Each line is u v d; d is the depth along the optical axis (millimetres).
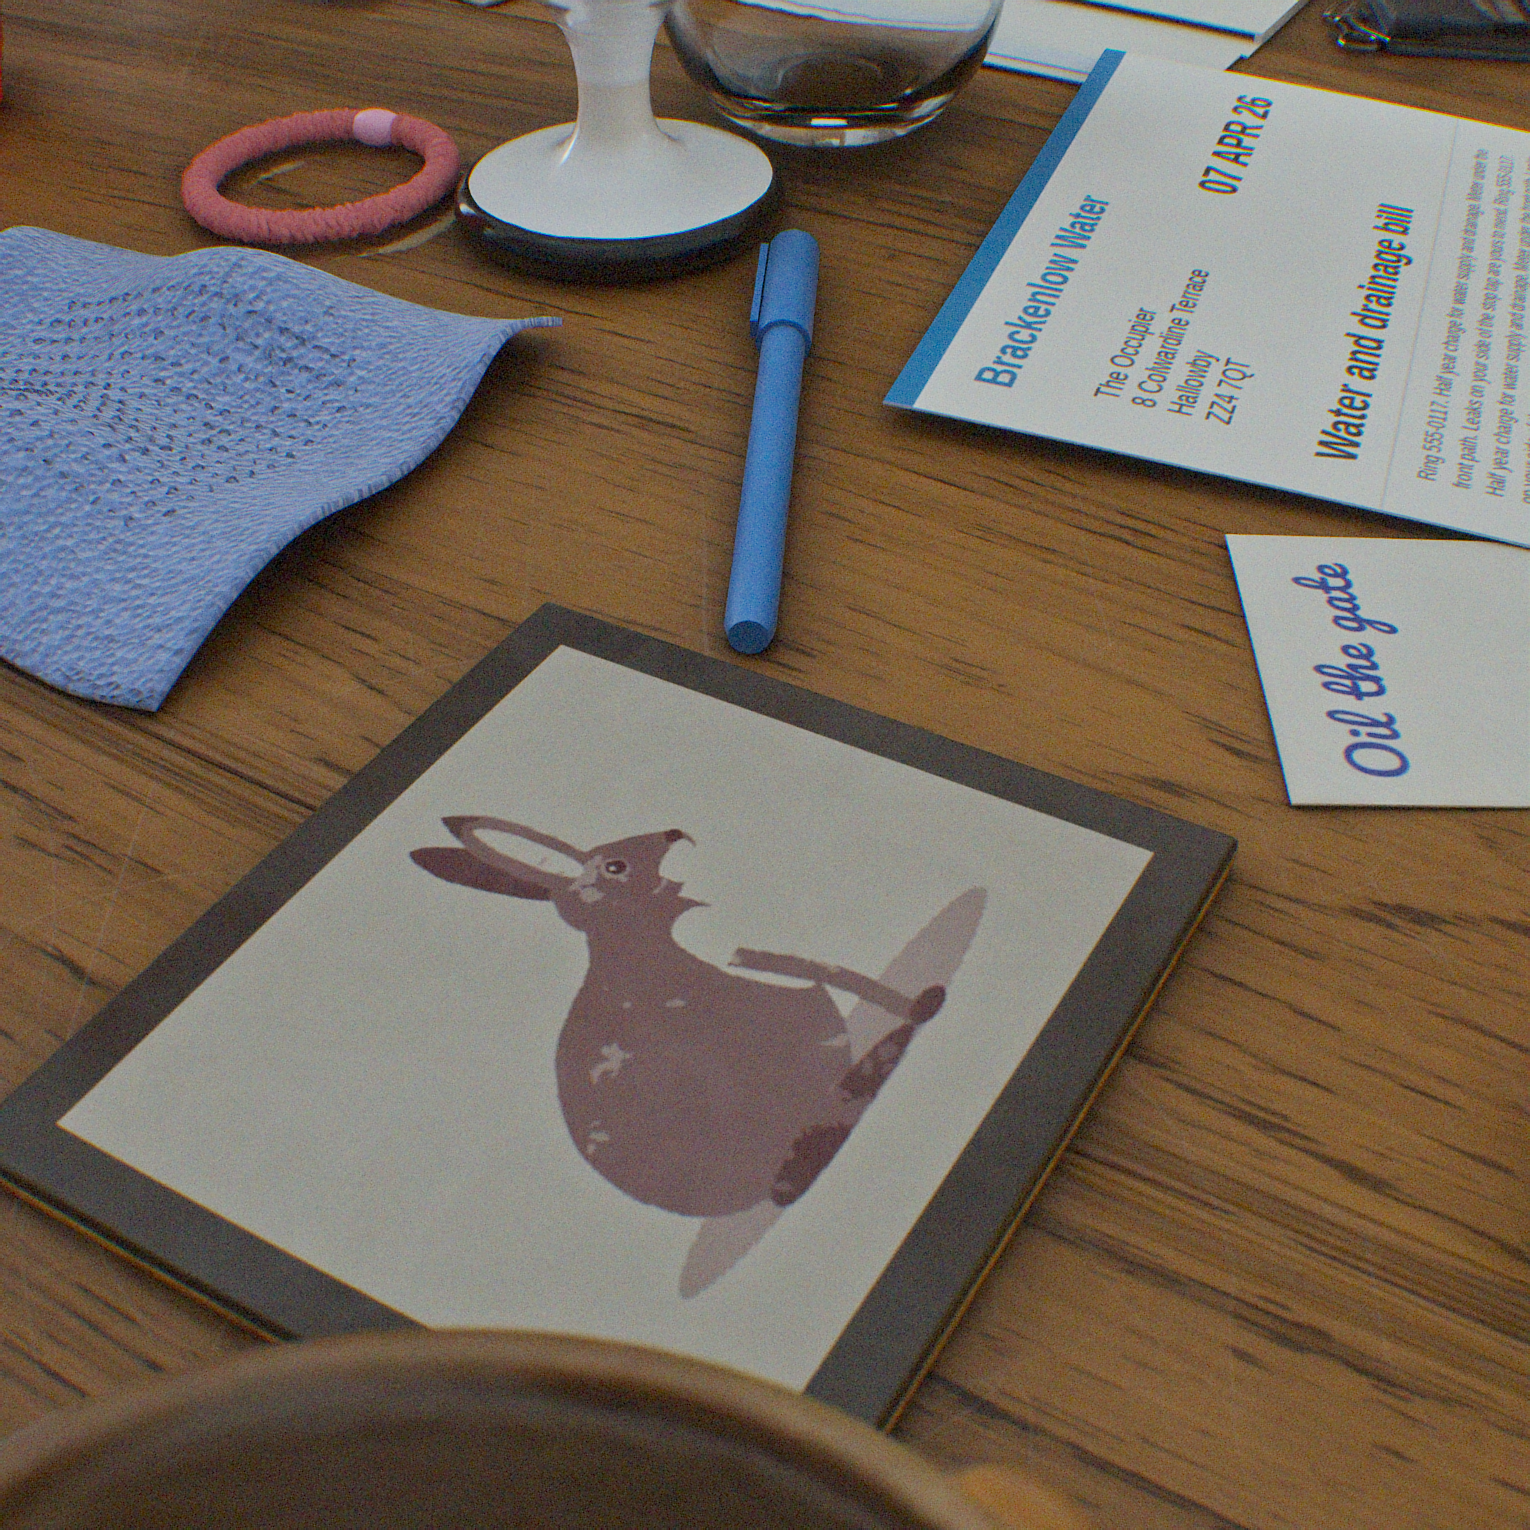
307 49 591
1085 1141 277
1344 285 457
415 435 406
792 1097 276
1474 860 318
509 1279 254
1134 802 320
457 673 358
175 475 390
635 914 303
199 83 573
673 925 301
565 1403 161
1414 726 341
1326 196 493
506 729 336
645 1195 264
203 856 323
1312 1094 282
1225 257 465
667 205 468
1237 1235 264
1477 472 399
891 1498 150
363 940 300
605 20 446
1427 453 403
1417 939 305
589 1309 251
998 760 328
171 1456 159
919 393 415
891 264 472
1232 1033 292
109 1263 263
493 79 566
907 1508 149
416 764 330
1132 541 386
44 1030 295
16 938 309
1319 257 467
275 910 305
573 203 469
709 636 364
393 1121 274
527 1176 267
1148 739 342
